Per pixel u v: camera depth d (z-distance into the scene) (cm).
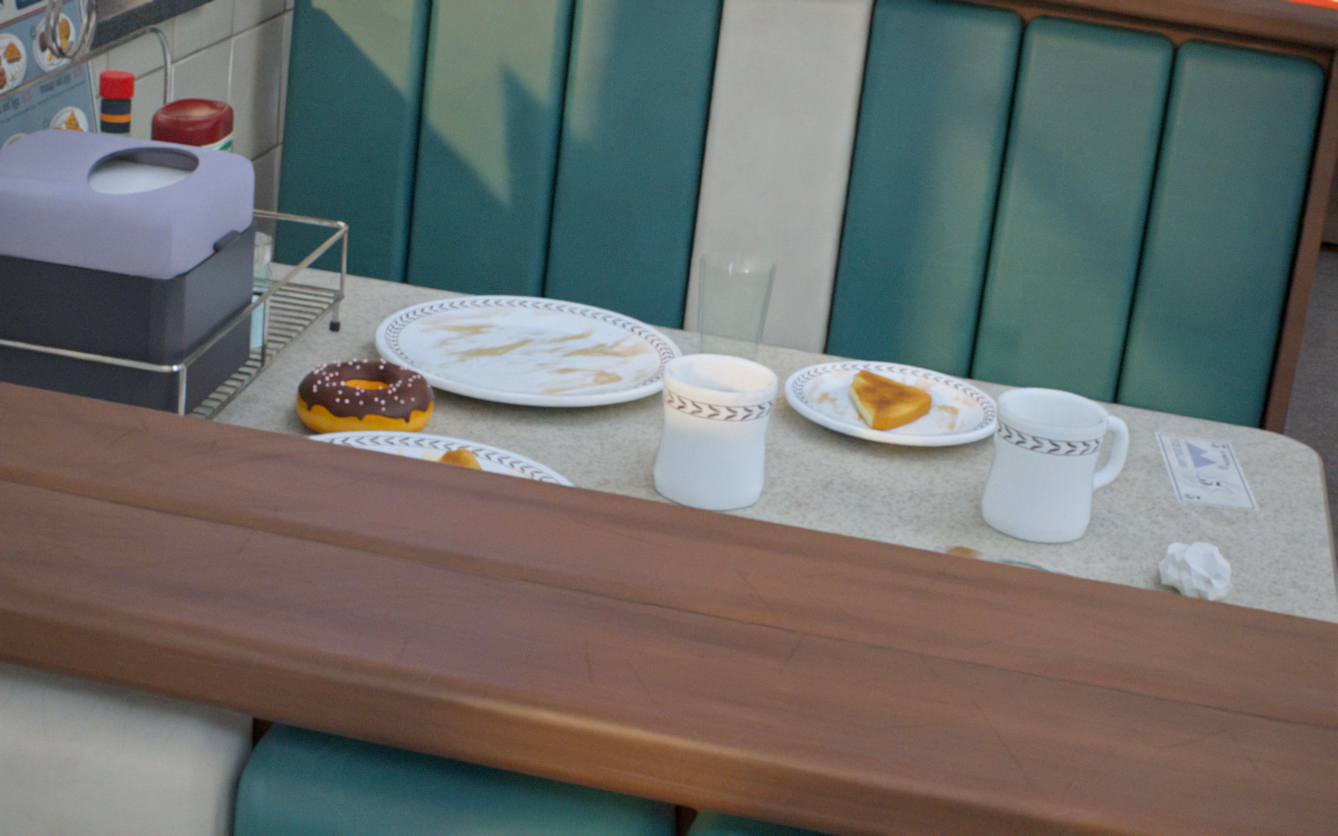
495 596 82.3
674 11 242.3
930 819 73.6
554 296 253.7
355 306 205.9
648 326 201.6
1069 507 170.8
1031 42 235.9
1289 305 237.1
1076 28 235.4
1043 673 81.7
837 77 240.8
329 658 76.7
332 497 89.0
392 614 80.1
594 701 75.7
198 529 84.9
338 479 90.7
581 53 245.6
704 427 168.6
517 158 250.2
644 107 245.8
